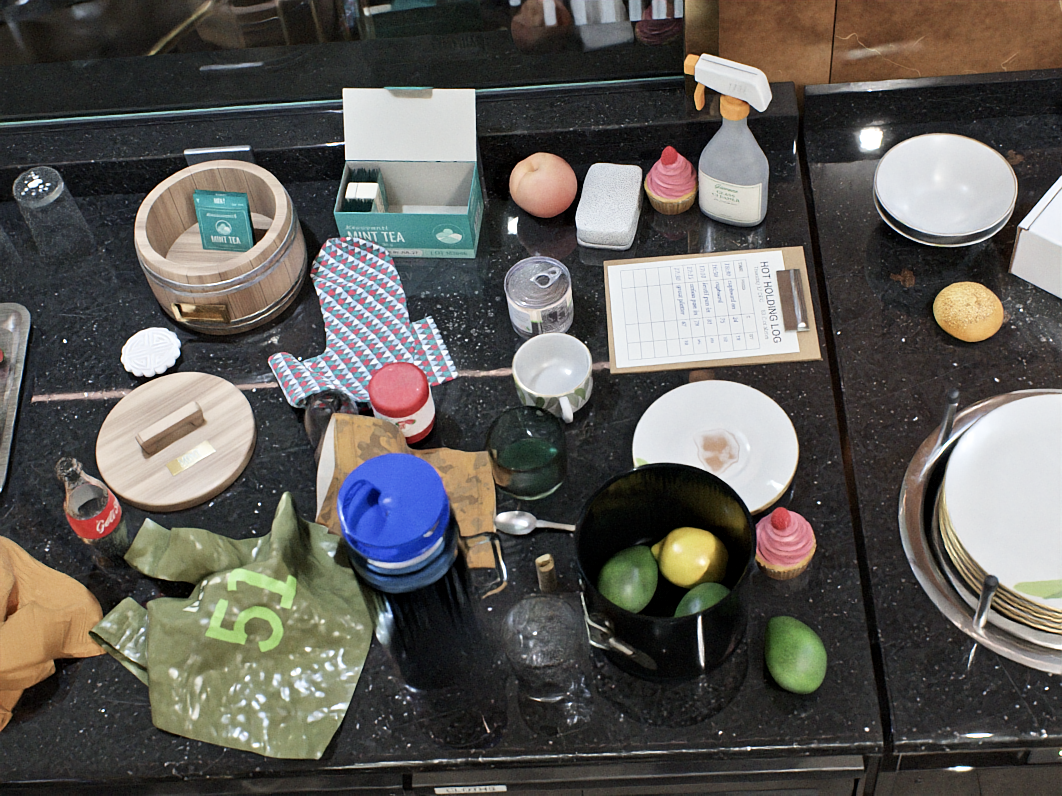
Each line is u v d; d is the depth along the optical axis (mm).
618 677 1498
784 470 1594
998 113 1894
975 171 1783
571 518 1610
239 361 1774
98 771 1488
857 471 1614
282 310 1810
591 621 1432
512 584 1569
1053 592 1462
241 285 1733
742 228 1828
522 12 5190
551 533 1601
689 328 1739
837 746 1441
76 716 1523
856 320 1732
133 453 1686
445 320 1784
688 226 1838
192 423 1695
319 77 1962
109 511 1543
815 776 1482
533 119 1883
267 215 1858
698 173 1888
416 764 1468
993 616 1514
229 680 1516
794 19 1823
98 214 1935
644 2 4421
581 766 1466
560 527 1596
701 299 1762
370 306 1801
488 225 1866
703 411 1654
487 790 1504
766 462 1607
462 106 1807
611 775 1486
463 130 1815
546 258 1744
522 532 1599
